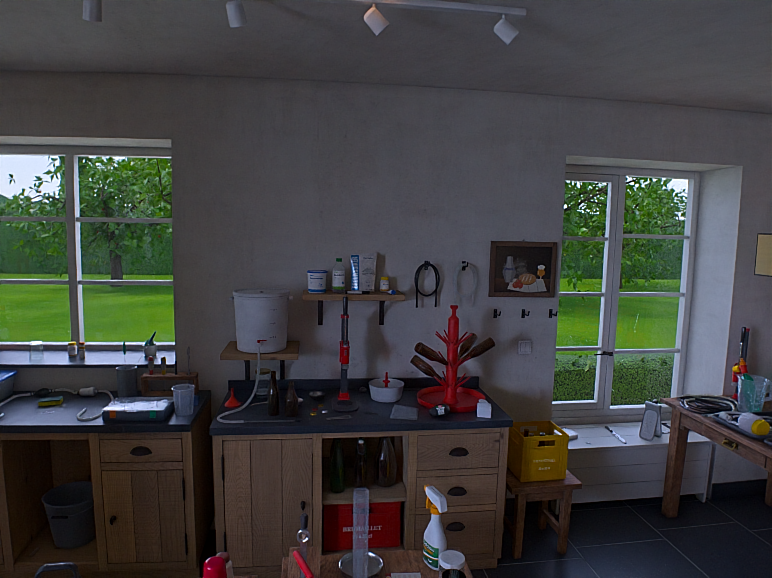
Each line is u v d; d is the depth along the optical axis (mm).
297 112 2960
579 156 3215
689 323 3864
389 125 3034
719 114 3294
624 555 2966
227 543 2593
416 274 3113
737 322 3476
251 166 2960
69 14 1995
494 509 2761
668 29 2034
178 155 2902
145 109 2852
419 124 3056
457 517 2738
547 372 3332
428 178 3097
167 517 2584
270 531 2615
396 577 1467
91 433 2490
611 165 3588
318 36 2249
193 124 2894
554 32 2128
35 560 2557
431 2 1857
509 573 2808
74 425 2456
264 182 2979
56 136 2806
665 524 3290
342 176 3032
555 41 2231
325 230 3054
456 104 3070
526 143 3150
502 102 3104
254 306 2733
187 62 2628
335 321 3120
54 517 2586
